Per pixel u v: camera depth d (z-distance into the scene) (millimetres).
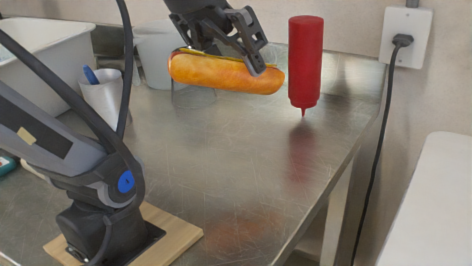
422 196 520
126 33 355
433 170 567
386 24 662
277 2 786
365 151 892
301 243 1201
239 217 517
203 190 568
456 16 635
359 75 757
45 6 1144
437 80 717
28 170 620
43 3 1141
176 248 458
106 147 338
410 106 775
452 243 445
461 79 693
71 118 773
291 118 733
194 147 665
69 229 393
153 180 592
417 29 640
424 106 760
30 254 468
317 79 666
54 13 1142
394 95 779
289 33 628
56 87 231
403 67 736
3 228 509
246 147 658
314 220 1110
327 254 1033
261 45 461
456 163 578
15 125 277
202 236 490
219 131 705
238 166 614
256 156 635
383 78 737
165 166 622
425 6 652
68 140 329
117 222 415
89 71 646
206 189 570
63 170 331
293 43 629
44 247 463
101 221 403
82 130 730
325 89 813
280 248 467
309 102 687
